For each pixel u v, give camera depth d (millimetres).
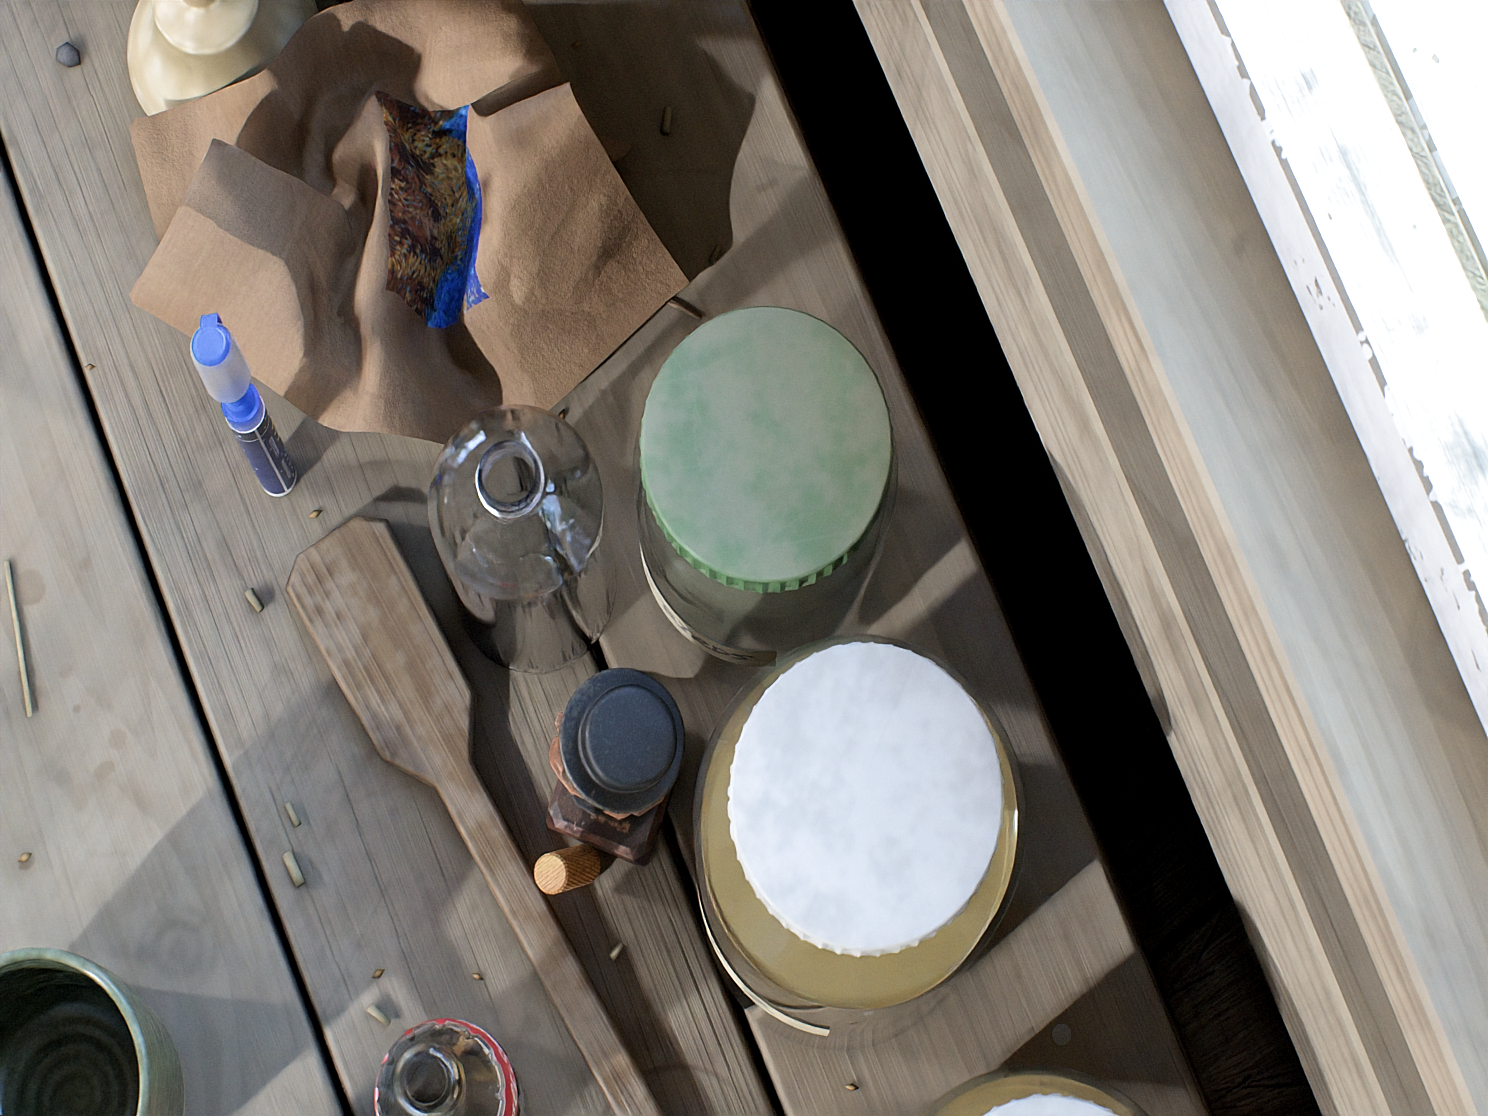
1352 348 834
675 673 1222
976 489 1724
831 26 1629
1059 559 1577
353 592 1216
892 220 1668
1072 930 1204
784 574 1051
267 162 1240
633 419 1242
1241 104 848
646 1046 1194
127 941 1201
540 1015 1196
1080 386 968
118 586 1228
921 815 972
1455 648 841
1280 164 835
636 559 1231
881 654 982
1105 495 988
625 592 1229
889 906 967
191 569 1229
